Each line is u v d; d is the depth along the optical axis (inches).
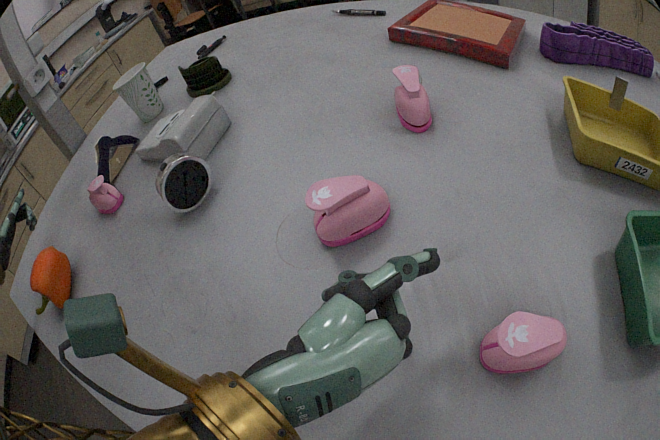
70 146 24.34
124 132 22.47
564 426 6.62
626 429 5.27
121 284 13.68
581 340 7.93
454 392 8.48
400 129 14.53
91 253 15.60
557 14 65.15
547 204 10.83
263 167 15.21
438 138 13.76
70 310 3.39
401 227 11.88
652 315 6.90
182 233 14.31
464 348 9.13
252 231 13.35
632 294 7.08
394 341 6.25
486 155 12.71
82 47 72.09
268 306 11.43
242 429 4.40
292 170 14.64
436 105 14.96
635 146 10.69
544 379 7.77
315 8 26.55
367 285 6.60
